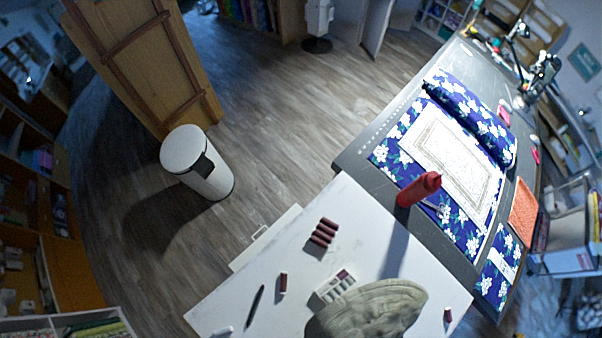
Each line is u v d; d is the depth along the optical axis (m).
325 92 1.907
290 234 0.505
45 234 0.828
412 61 2.164
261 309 0.428
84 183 1.599
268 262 0.478
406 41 2.372
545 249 0.950
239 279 0.460
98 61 0.640
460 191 0.552
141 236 1.392
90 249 1.300
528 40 1.198
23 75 1.081
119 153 1.732
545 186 1.397
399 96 0.716
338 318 0.341
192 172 1.033
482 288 0.400
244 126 1.773
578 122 0.858
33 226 0.779
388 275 0.451
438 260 0.478
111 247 1.332
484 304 0.387
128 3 0.555
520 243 0.447
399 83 1.977
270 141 1.705
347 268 0.466
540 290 0.885
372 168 0.600
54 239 0.923
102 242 1.343
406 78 2.017
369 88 1.933
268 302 0.436
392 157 0.611
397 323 0.319
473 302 0.421
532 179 0.550
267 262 0.478
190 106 1.453
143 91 1.029
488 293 0.387
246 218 1.464
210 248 1.375
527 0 0.813
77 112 2.154
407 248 0.475
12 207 0.633
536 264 0.930
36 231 0.729
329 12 1.705
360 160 0.611
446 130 0.648
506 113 0.687
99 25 0.512
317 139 1.702
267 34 2.304
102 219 1.437
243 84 1.985
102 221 1.428
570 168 1.347
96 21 0.483
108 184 1.588
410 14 2.051
